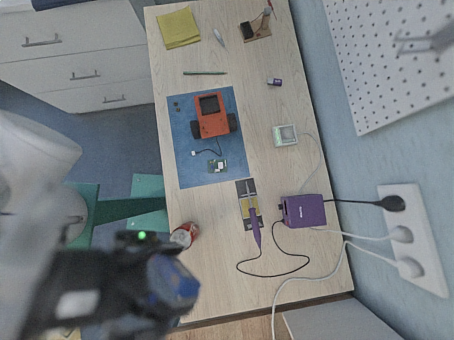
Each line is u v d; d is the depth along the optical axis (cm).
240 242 57.8
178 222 58.2
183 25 65.9
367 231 49.8
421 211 33.9
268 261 57.3
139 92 122.3
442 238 31.9
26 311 12.9
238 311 55.3
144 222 130.1
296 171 61.1
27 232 11.0
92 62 92.1
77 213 52.1
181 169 60.1
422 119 32.0
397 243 39.7
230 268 56.8
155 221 130.4
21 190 34.4
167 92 63.6
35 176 35.2
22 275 9.6
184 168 60.1
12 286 9.6
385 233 43.9
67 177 134.2
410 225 36.1
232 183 60.1
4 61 83.5
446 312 33.2
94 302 15.7
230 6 68.4
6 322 11.8
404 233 36.7
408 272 35.6
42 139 34.0
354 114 44.9
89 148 137.2
